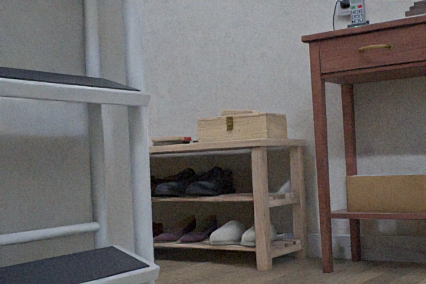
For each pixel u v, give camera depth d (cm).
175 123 283.1
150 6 291.5
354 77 212.0
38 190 85.9
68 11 92.3
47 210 87.0
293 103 249.2
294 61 248.9
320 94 209.4
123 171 99.8
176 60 282.8
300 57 247.4
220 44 269.1
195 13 276.7
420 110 220.7
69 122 91.2
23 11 85.6
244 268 224.9
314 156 244.0
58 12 90.7
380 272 205.1
